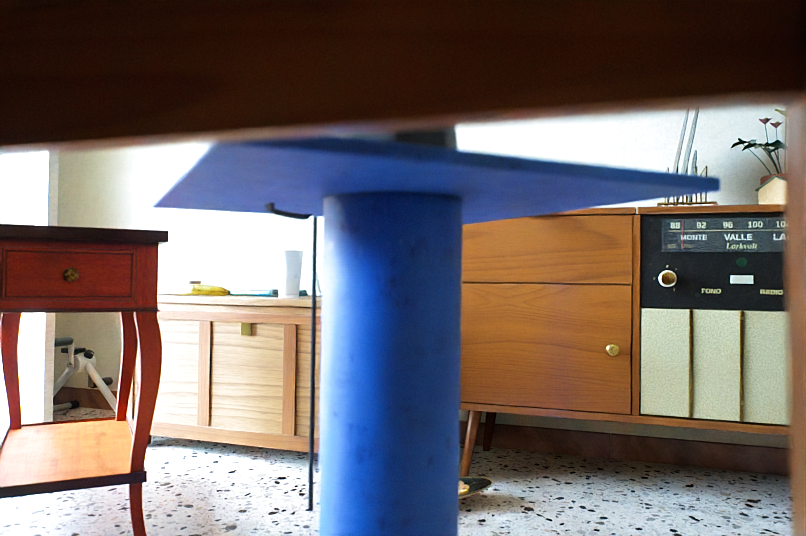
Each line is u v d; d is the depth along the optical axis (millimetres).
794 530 272
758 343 1617
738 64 257
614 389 1719
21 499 1654
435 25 298
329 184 563
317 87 317
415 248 609
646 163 2094
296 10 321
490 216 833
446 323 627
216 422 2057
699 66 262
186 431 2084
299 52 320
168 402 2117
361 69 309
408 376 605
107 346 2776
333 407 627
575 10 278
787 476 1936
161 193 675
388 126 313
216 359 2062
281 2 324
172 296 2108
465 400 1848
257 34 328
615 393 1718
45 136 372
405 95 302
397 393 603
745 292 1630
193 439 2076
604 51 274
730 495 1757
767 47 254
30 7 377
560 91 279
